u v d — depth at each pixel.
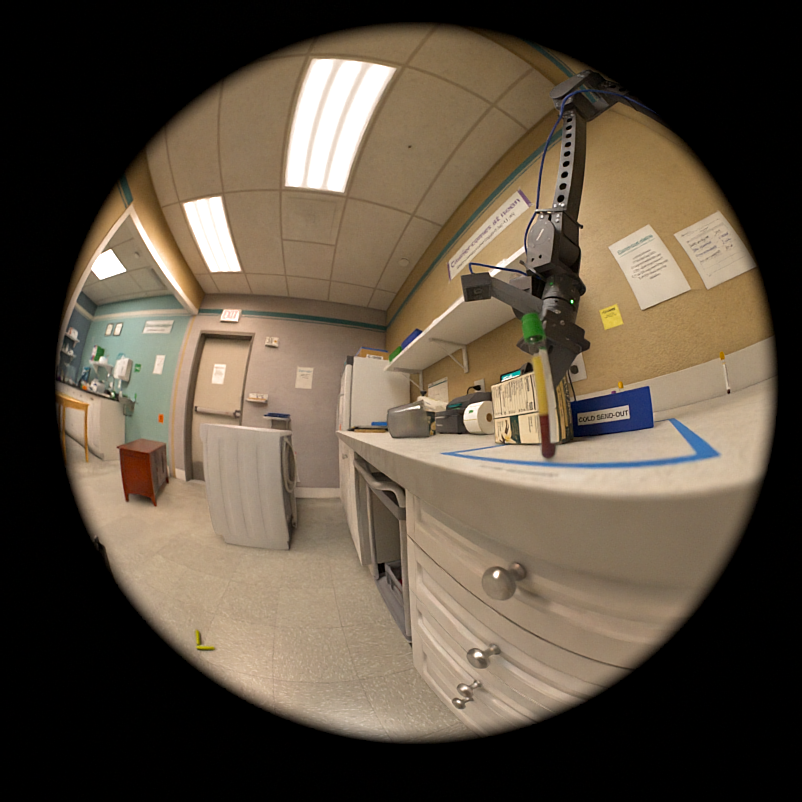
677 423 0.089
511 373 0.770
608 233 0.390
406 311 2.264
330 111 0.380
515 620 0.083
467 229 1.235
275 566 0.690
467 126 0.567
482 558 0.152
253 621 0.229
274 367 2.196
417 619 0.228
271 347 2.216
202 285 1.600
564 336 0.159
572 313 0.202
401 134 0.660
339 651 0.245
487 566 0.146
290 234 1.414
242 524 0.810
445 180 1.061
